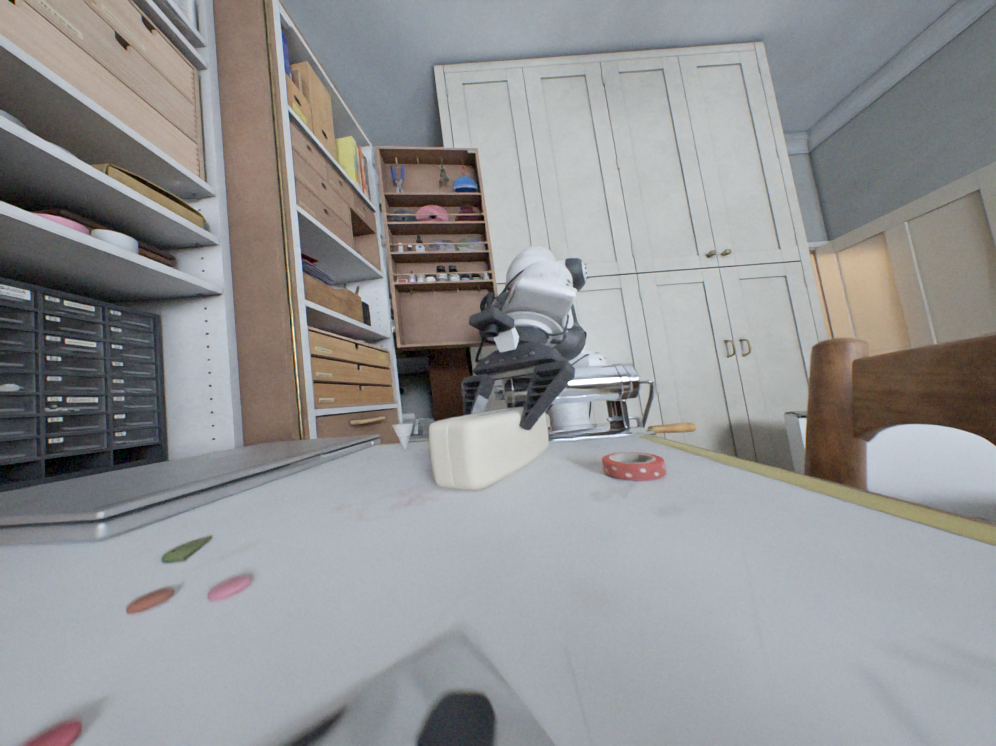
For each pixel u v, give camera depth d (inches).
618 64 56.96
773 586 3.51
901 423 8.18
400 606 3.65
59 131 15.49
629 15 51.87
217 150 21.37
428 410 78.09
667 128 56.29
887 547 4.10
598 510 6.09
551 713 2.31
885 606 3.09
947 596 3.16
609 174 55.32
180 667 3.00
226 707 2.55
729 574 3.79
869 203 71.55
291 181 23.92
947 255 57.89
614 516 5.75
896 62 62.34
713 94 56.77
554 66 56.97
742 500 6.05
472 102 56.81
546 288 11.09
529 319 12.86
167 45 19.26
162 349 20.10
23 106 14.17
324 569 4.63
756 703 2.27
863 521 4.85
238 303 21.05
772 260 54.00
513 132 56.33
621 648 2.83
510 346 12.17
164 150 18.17
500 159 55.94
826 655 2.61
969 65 55.00
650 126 56.33
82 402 16.90
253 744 2.25
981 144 54.86
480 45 54.63
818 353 9.98
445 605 3.61
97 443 16.62
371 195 39.23
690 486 7.08
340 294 29.39
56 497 8.16
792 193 54.92
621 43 56.01
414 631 3.24
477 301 42.65
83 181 14.44
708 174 55.25
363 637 3.21
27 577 5.09
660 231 54.80
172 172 18.57
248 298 21.07
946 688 2.27
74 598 4.36
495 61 57.08
